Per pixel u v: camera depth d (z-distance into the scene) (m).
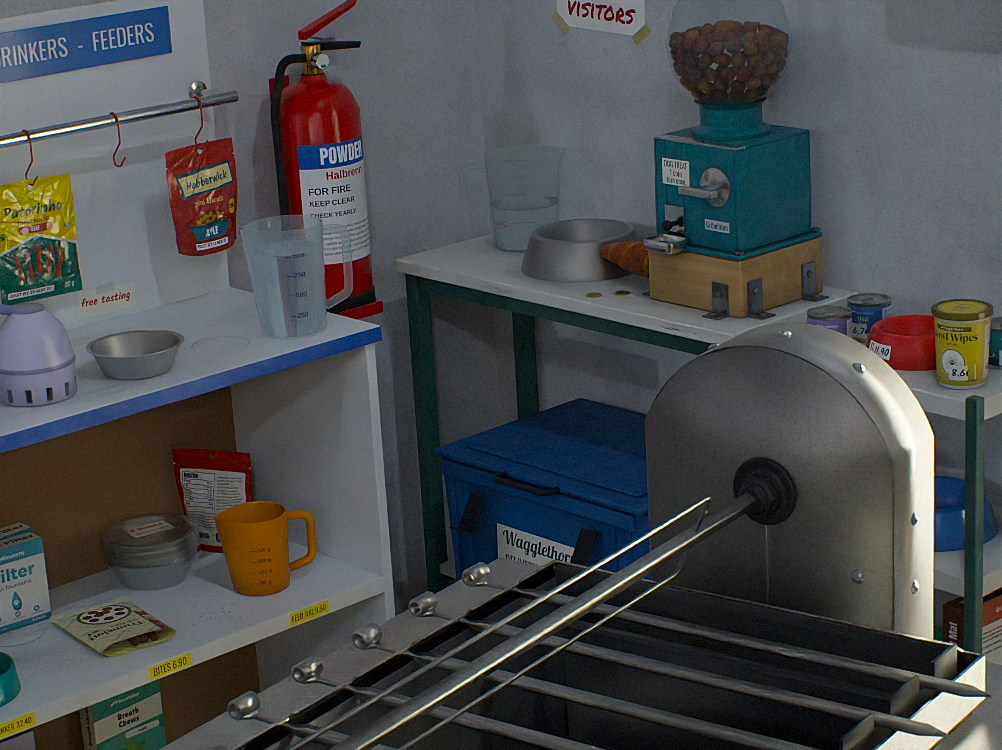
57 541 3.578
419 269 3.802
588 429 3.805
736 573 2.159
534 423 3.852
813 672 2.073
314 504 3.655
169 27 3.544
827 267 3.533
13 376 3.126
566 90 3.881
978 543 3.077
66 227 3.374
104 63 3.474
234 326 3.488
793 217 3.423
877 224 3.437
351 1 3.683
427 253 3.874
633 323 3.441
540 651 2.187
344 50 3.821
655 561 1.948
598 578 2.195
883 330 3.254
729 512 2.050
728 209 3.345
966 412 3.030
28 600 3.435
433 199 4.019
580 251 3.628
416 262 3.817
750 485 2.088
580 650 2.039
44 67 3.404
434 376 3.905
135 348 3.330
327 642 3.724
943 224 3.342
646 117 3.752
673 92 3.692
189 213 3.510
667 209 3.436
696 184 3.382
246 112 3.706
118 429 3.619
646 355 3.891
